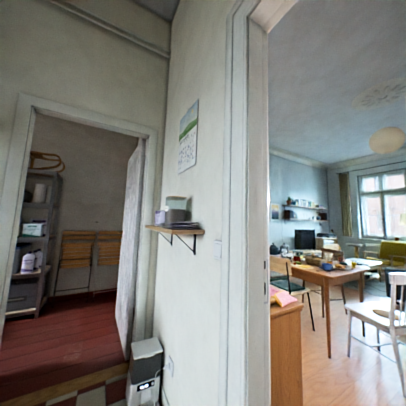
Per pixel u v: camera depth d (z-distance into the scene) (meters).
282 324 0.937
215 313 0.795
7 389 1.284
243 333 0.623
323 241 5.277
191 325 0.975
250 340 0.624
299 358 0.977
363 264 3.782
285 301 1.001
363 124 3.753
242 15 0.789
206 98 1.054
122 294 1.964
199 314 0.912
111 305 2.559
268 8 0.734
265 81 0.807
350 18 1.837
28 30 1.338
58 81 1.400
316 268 1.980
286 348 0.936
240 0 0.793
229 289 0.698
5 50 1.266
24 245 2.278
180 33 1.620
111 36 1.622
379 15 1.803
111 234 3.027
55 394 1.259
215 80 0.979
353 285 3.735
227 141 0.785
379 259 4.401
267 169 0.769
